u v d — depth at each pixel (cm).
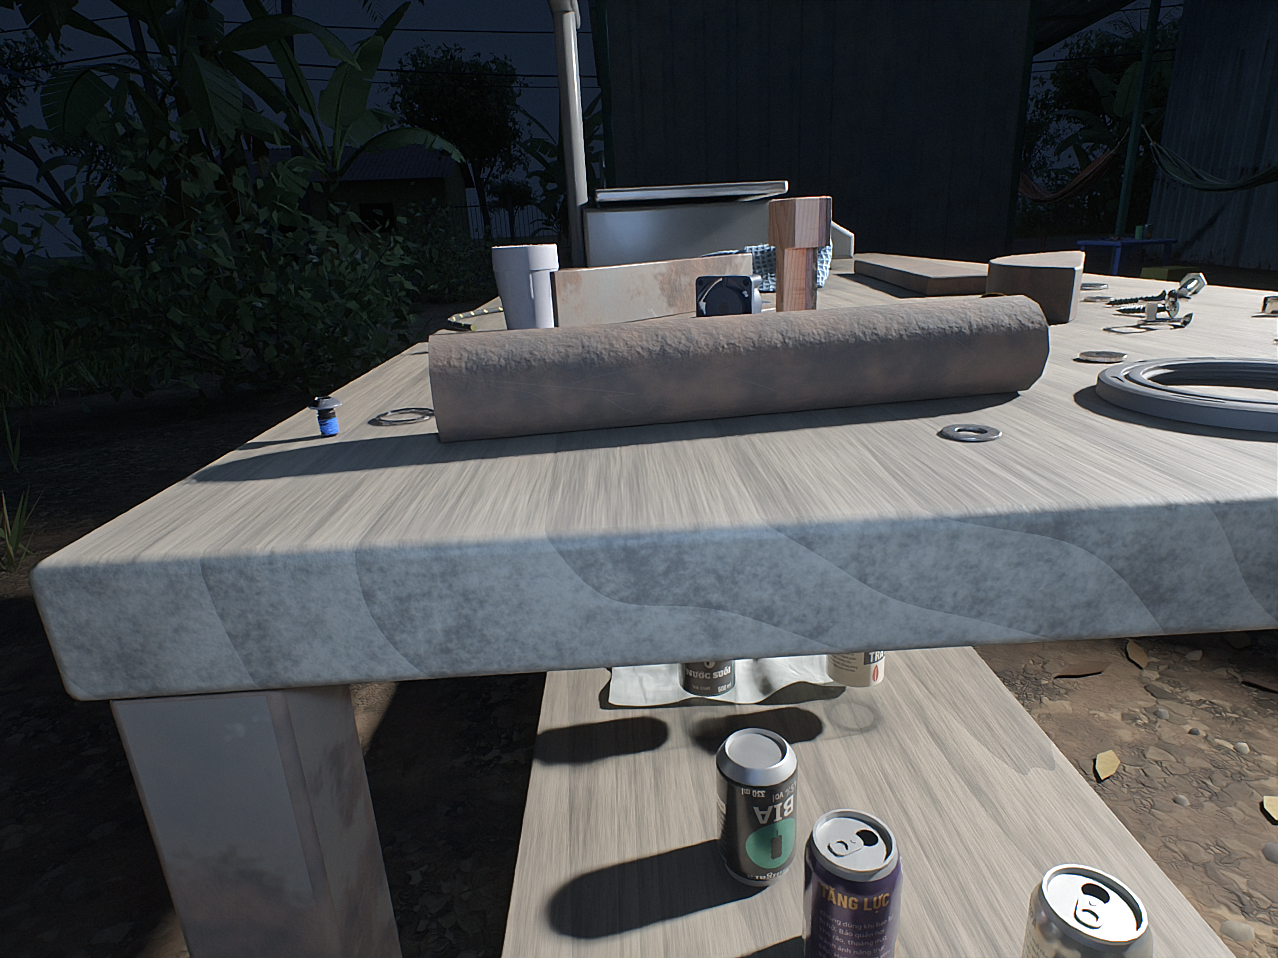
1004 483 18.0
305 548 16.3
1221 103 832.9
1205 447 19.9
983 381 25.4
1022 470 18.9
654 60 440.0
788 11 434.7
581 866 65.6
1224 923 84.6
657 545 16.4
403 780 112.9
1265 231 756.2
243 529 17.4
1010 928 58.2
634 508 17.6
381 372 37.0
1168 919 58.4
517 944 58.7
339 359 385.9
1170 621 17.4
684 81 444.1
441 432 22.9
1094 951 44.6
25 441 329.2
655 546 16.4
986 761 75.7
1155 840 96.2
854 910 50.1
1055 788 71.9
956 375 25.0
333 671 17.0
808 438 22.5
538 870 65.4
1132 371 25.9
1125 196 724.9
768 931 58.8
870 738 79.8
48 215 333.5
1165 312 44.1
